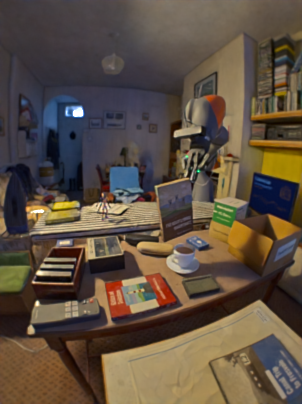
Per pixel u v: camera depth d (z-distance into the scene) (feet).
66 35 4.670
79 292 1.441
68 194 14.356
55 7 3.197
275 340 0.901
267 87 4.445
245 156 5.794
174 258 1.928
